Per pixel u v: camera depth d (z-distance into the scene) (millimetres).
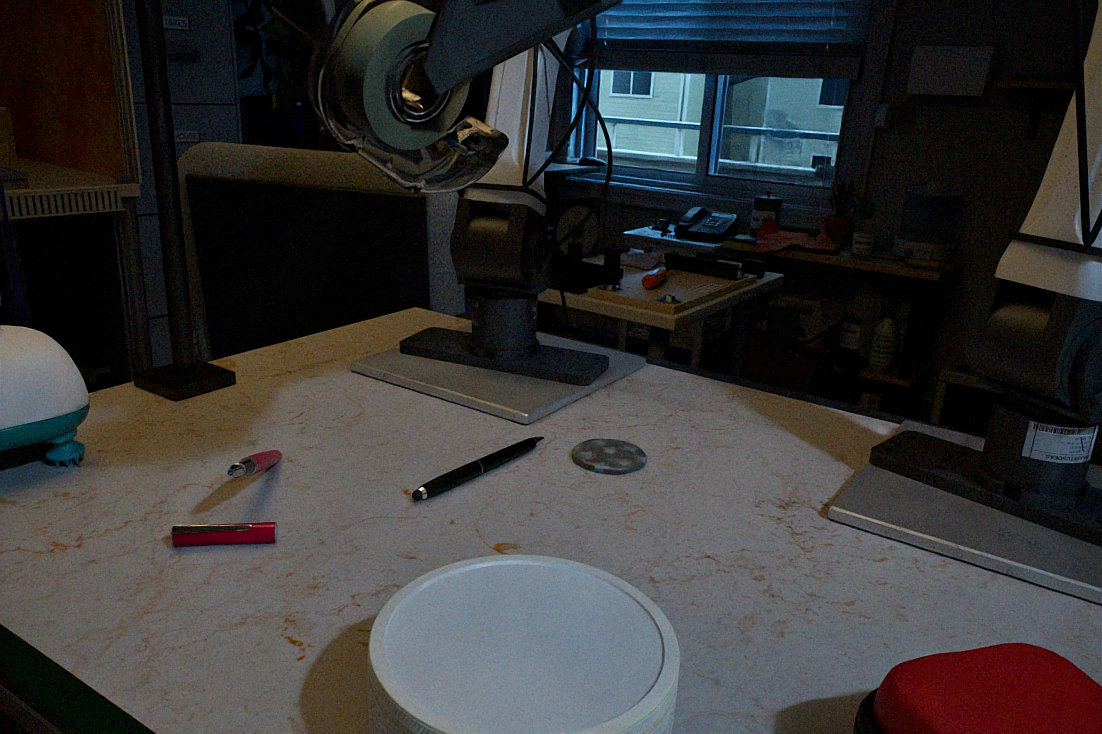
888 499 604
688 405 788
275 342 1252
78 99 1899
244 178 1169
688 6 3362
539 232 784
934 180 2997
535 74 759
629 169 3770
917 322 2822
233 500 579
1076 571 527
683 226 3257
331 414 728
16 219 1672
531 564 423
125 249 1845
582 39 3571
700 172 3549
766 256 3299
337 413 730
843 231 3088
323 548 527
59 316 2911
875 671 443
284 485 603
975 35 2832
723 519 586
